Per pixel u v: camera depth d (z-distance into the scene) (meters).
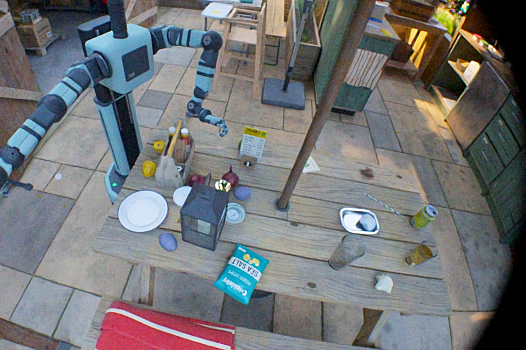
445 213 2.095
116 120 1.504
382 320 1.076
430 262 1.025
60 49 3.494
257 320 1.533
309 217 1.141
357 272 0.992
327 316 1.560
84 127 2.506
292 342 1.085
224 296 1.618
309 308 1.588
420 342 1.453
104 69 1.079
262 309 1.574
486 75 2.293
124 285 1.618
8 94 1.839
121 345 1.018
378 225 1.106
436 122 2.928
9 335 0.891
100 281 1.620
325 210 1.169
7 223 1.818
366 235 1.109
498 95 2.117
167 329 1.049
